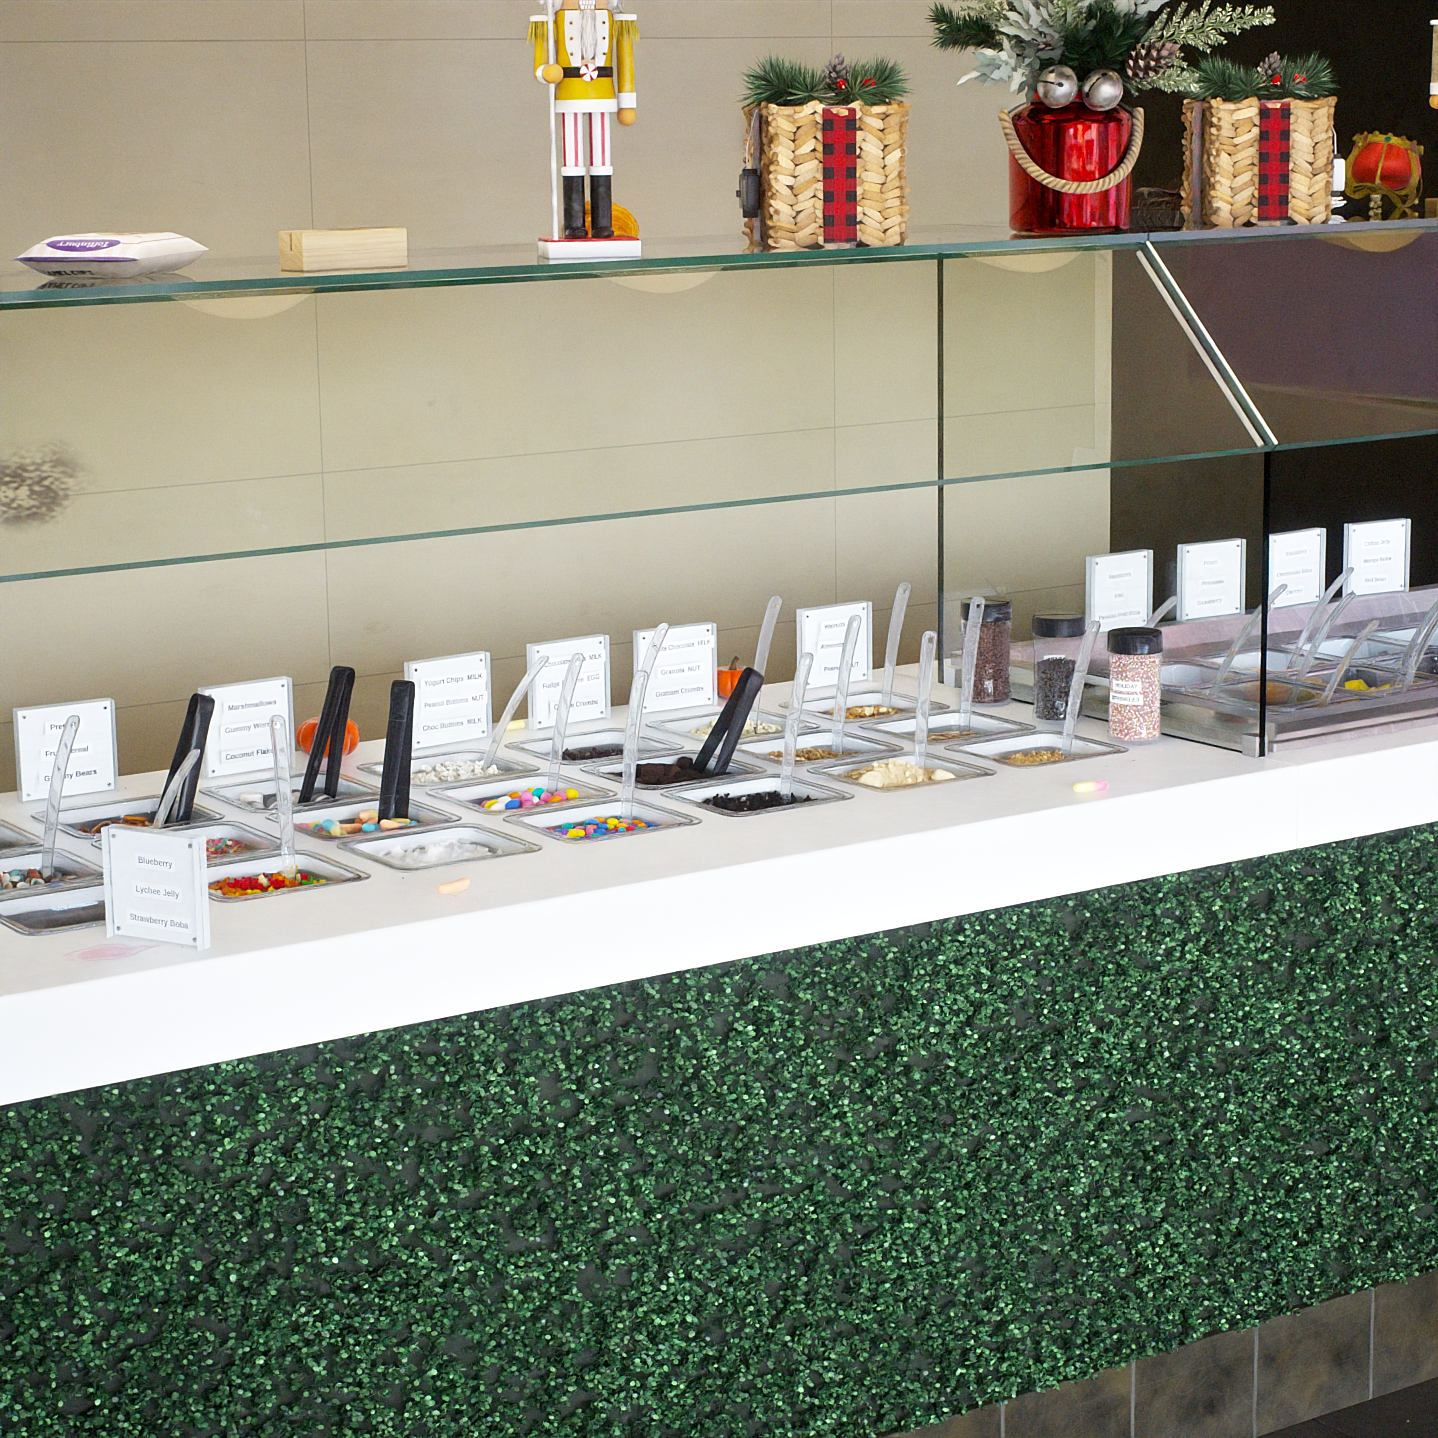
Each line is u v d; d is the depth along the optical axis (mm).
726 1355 3451
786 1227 3487
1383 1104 3993
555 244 3448
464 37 5056
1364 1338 4038
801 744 3931
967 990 3566
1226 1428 3922
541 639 5309
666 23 5262
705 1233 3437
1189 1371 3870
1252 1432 3949
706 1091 3390
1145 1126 3766
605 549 5353
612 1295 3380
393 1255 3218
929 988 3561
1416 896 3984
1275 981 3851
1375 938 3934
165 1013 2939
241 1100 3064
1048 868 3521
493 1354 3288
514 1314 3298
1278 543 4578
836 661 4246
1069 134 3788
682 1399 3426
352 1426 3195
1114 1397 3805
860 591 5668
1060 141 3792
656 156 5290
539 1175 3278
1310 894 3845
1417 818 3841
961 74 5618
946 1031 3553
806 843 3374
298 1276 3144
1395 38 7229
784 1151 3457
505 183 5138
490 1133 3256
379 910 3126
